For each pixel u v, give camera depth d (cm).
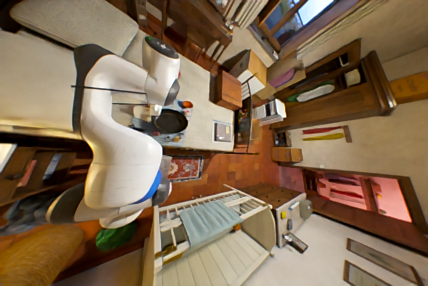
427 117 164.3
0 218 72.2
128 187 16.3
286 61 196.4
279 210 125.3
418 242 119.8
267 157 307.4
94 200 14.6
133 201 17.5
